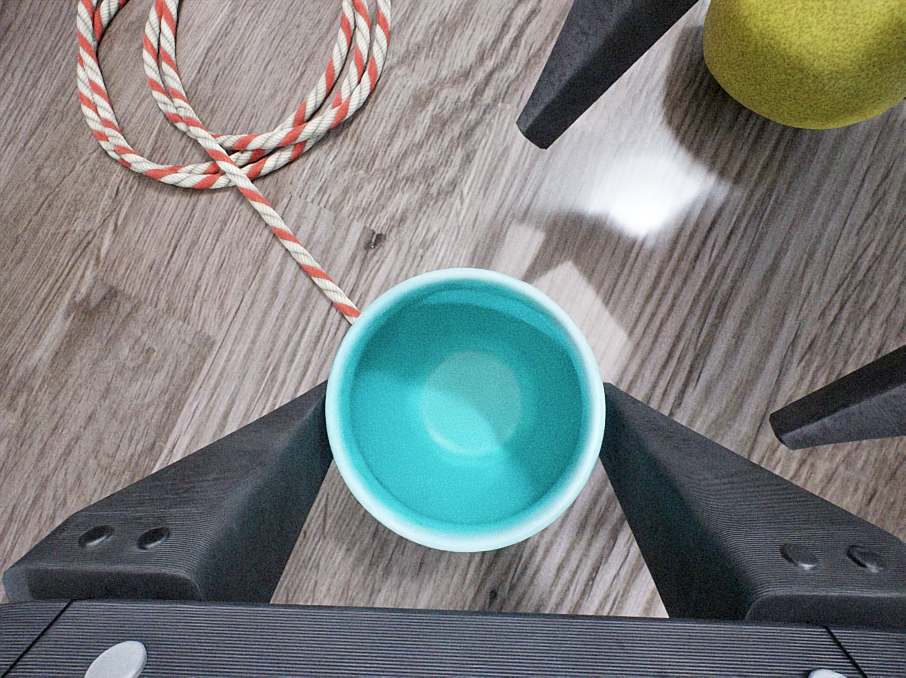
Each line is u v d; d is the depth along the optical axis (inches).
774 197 8.76
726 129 9.04
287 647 2.06
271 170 10.23
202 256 10.37
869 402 3.69
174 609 2.25
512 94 9.78
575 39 4.54
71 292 10.76
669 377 8.63
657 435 4.10
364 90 9.93
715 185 8.94
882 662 1.98
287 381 9.72
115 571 2.66
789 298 8.50
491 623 2.16
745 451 8.29
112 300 10.57
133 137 11.04
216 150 9.92
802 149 8.79
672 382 8.61
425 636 2.10
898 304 8.23
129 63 11.32
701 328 8.66
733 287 8.66
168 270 10.45
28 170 11.37
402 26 10.36
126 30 11.46
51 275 10.89
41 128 11.47
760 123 8.96
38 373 10.62
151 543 2.80
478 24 10.09
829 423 3.84
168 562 2.70
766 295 8.56
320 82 10.13
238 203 10.41
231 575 3.04
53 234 11.03
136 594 2.72
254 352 9.91
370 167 10.04
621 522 8.45
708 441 3.98
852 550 2.69
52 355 10.62
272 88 10.65
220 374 9.96
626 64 5.02
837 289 8.40
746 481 3.40
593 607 8.34
